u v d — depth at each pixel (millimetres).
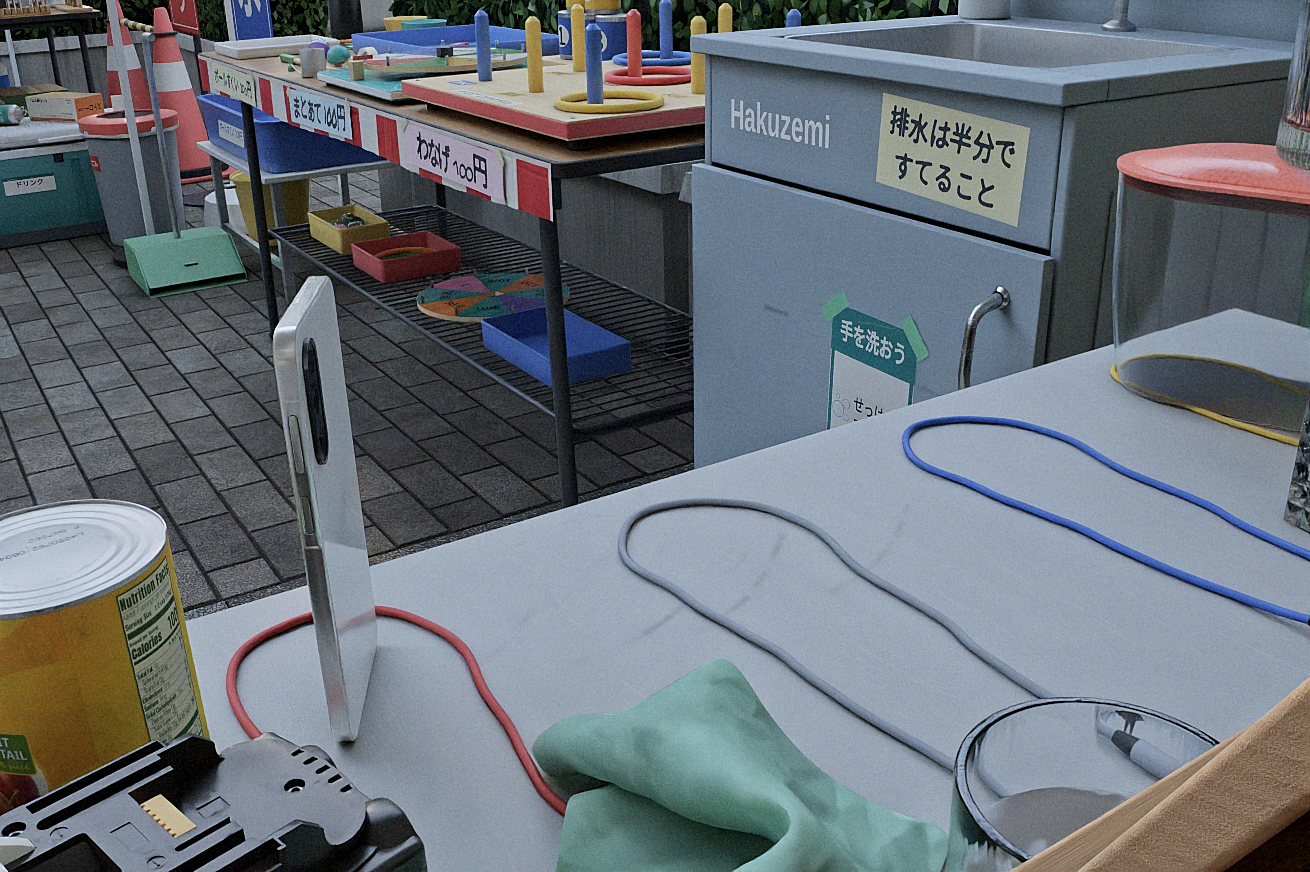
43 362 2970
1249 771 80
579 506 639
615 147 1590
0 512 2213
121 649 371
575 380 1967
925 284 1199
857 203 1640
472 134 1706
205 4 5862
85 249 3992
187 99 4927
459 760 449
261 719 474
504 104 1664
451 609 547
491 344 2113
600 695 485
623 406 1884
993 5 1558
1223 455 683
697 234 1512
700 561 583
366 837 315
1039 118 1059
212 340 3096
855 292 1289
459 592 561
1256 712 465
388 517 2171
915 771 439
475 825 417
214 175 3745
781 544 597
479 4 3374
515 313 2161
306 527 416
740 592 556
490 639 524
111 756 378
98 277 3678
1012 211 1109
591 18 2281
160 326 3212
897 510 628
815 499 642
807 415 1410
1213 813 84
